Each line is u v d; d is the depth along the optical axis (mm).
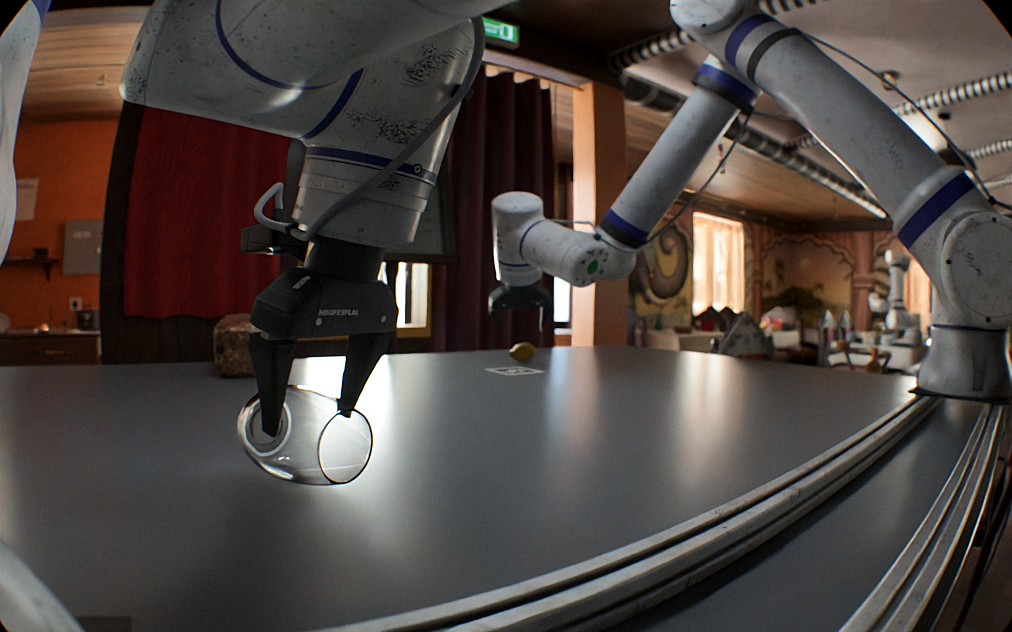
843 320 4388
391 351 1598
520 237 998
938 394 592
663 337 4120
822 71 564
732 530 267
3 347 1826
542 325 1223
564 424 654
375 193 331
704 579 259
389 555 295
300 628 203
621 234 1015
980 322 431
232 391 782
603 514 368
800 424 615
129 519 282
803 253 6503
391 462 484
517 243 1005
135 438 471
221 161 1355
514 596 208
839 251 6010
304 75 219
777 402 765
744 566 268
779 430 591
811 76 574
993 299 414
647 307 5021
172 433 511
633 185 982
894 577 178
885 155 520
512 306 1166
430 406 748
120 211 1223
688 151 905
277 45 190
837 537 286
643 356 1432
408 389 878
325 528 325
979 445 360
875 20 1327
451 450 533
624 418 686
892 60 1599
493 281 2000
